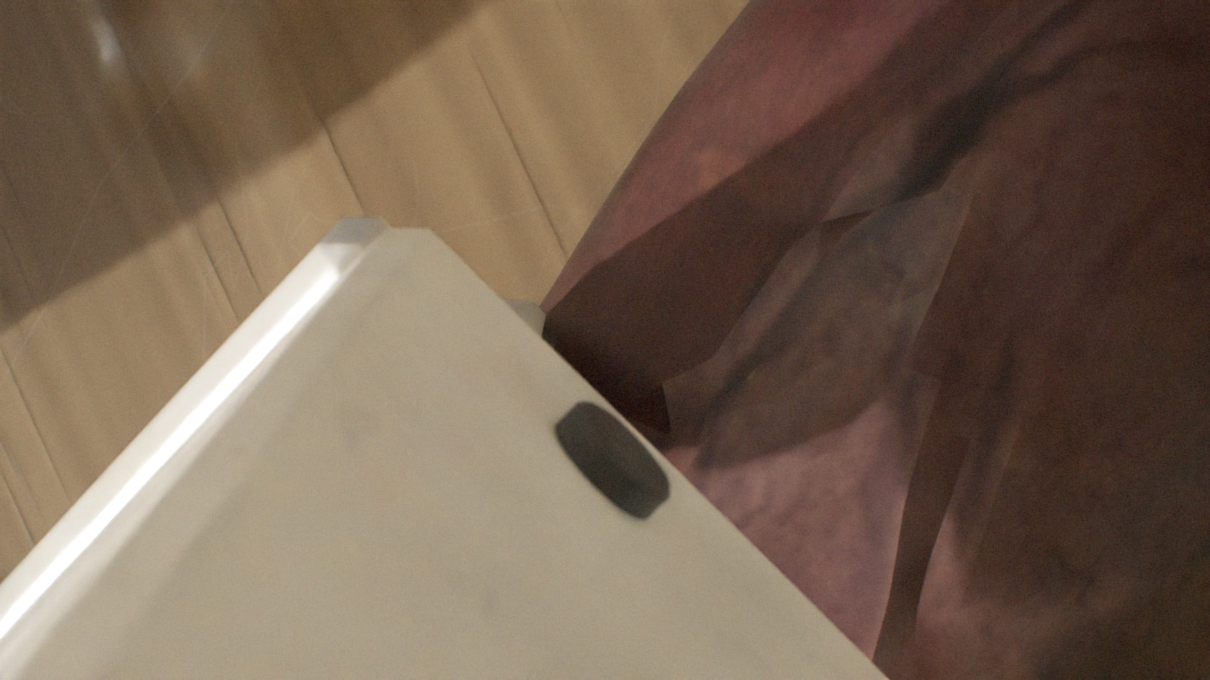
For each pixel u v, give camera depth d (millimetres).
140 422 217
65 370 217
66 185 217
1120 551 168
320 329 95
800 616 118
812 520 165
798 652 112
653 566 103
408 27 219
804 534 165
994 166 164
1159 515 169
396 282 106
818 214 171
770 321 169
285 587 70
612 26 220
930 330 164
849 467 165
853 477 165
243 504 72
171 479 79
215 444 78
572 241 219
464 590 82
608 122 220
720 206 178
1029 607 166
